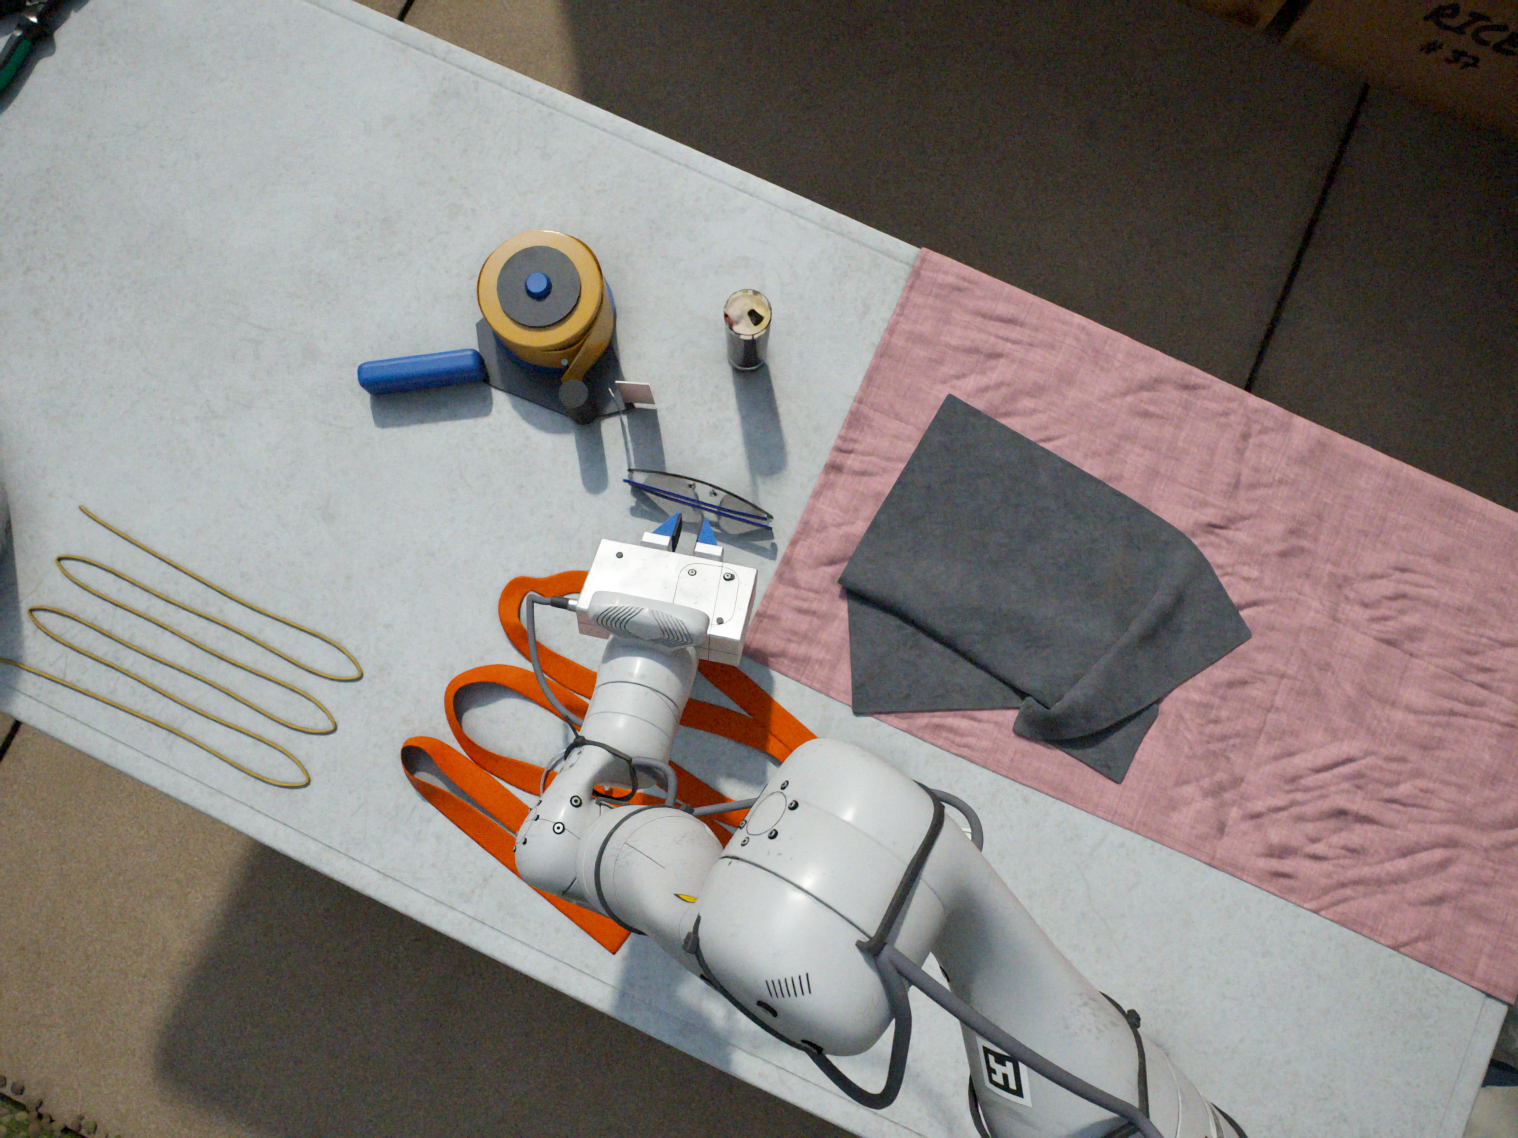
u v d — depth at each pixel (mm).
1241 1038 835
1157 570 882
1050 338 911
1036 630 868
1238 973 842
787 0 1762
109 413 900
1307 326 1690
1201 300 1694
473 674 862
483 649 874
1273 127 1736
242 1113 1518
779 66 1746
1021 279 1697
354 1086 1524
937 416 899
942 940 429
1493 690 872
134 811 1576
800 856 361
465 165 932
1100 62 1750
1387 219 1715
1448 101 1708
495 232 924
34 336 909
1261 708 870
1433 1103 829
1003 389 905
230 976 1544
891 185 1718
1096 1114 410
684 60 1746
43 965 1545
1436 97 1711
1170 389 904
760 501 892
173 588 880
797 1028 350
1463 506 891
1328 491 895
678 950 405
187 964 1546
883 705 866
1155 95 1743
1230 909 848
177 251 920
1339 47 1702
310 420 900
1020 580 880
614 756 677
